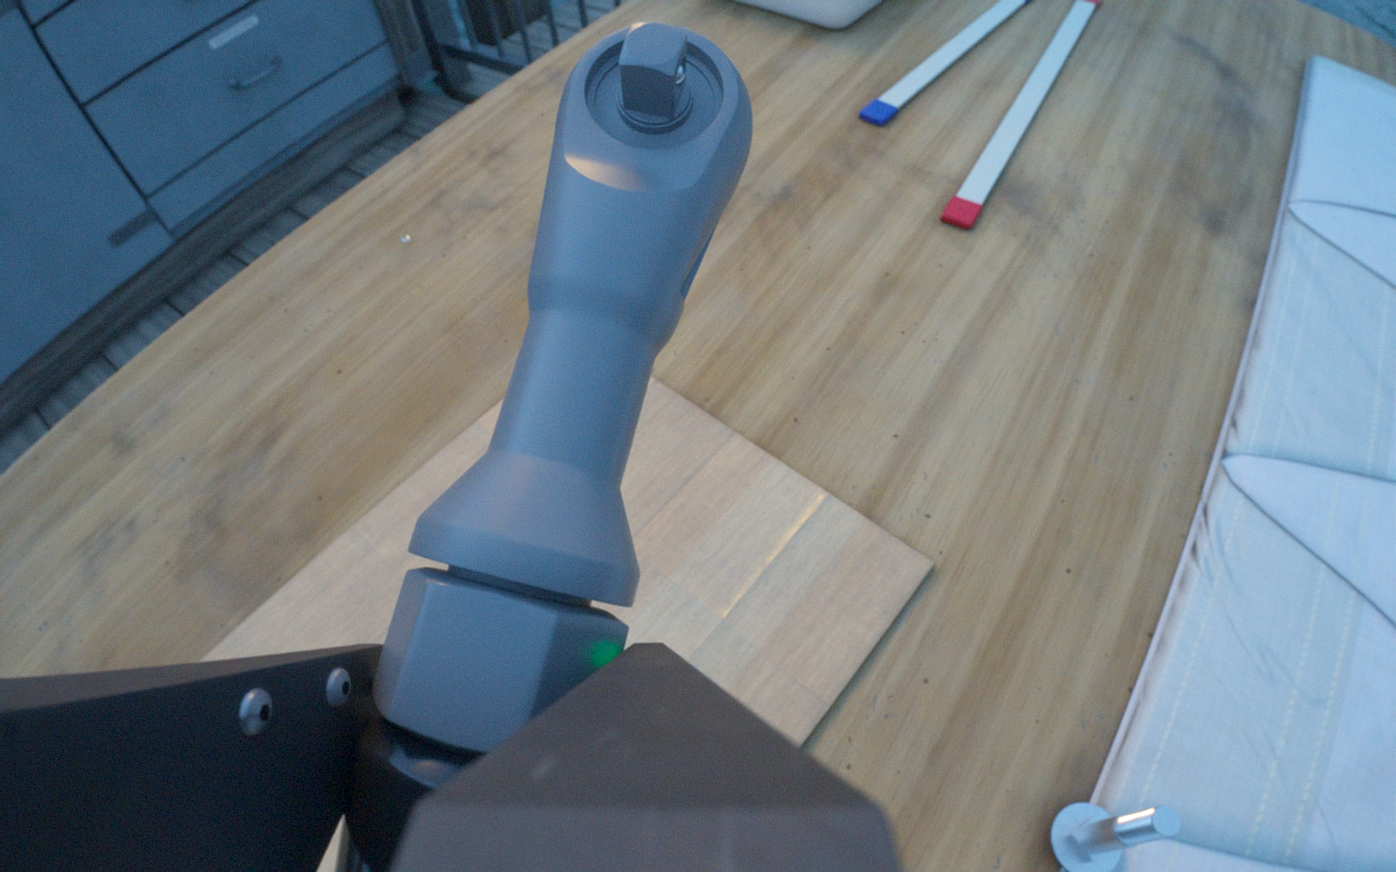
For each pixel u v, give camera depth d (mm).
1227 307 367
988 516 308
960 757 254
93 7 1149
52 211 1262
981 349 360
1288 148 447
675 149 130
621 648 121
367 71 1715
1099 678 265
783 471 323
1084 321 367
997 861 233
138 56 1267
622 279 123
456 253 427
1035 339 362
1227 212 411
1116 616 279
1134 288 379
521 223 439
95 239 1360
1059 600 284
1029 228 410
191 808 74
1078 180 433
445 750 103
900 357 361
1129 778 241
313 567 310
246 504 335
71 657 293
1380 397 319
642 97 129
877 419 340
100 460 356
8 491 348
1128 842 195
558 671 107
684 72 127
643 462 331
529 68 548
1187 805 233
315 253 437
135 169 1367
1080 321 367
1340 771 231
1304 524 287
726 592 292
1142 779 240
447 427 353
